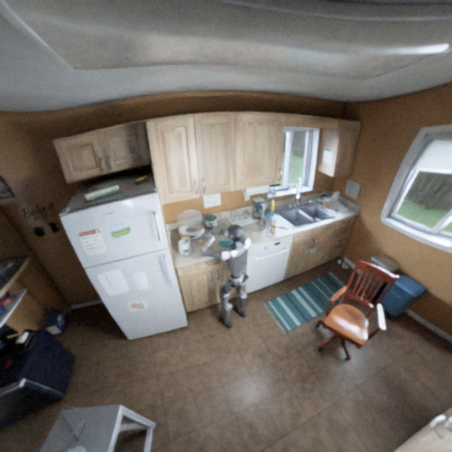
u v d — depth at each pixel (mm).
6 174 1466
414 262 1910
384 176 2043
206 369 1862
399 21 440
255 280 2483
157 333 2201
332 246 2781
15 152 1413
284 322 2267
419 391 1491
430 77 1173
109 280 1600
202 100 1764
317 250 2673
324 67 548
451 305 1724
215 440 1309
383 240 2247
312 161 2655
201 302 2380
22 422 1476
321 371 1688
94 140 1375
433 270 1770
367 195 2358
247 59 489
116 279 1620
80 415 905
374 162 2120
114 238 1430
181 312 2123
